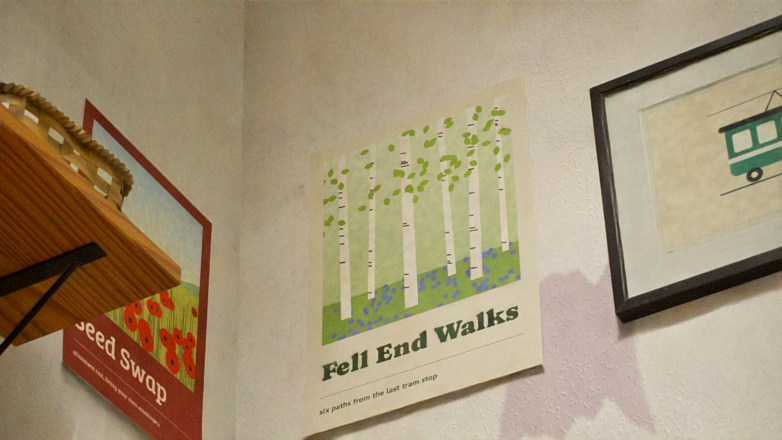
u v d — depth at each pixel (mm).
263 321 2490
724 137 2260
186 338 2380
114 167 2005
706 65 2327
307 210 2556
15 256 1947
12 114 1817
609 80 2414
